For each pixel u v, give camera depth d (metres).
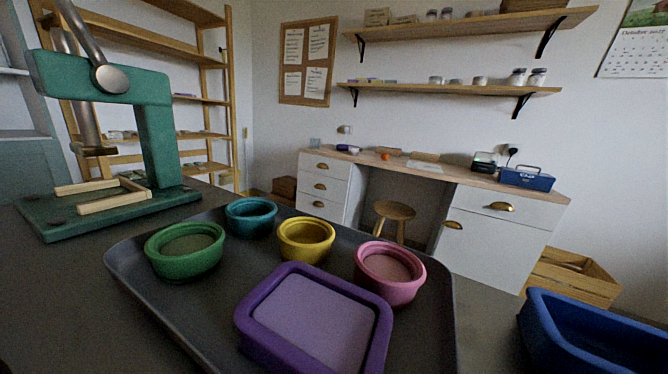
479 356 0.160
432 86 1.338
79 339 0.145
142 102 0.303
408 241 1.888
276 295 0.152
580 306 0.171
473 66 1.380
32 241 0.231
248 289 0.195
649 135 1.108
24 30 1.054
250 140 2.496
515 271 1.109
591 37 1.119
